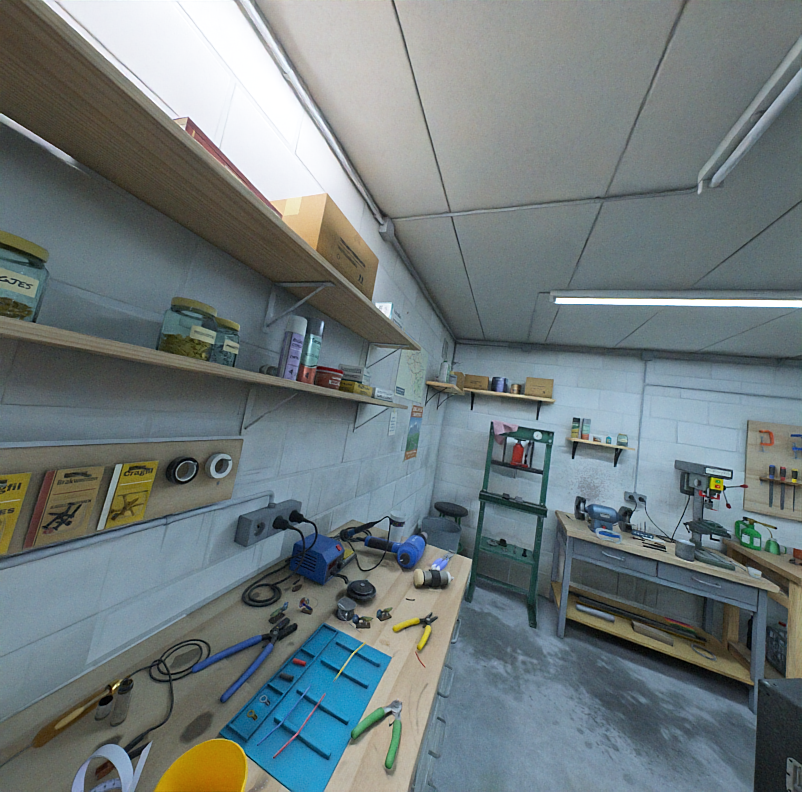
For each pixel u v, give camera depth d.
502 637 2.078
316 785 0.443
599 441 2.621
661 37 0.653
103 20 0.474
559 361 2.940
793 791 1.041
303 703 0.558
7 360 0.426
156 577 0.651
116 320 0.534
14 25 0.283
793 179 0.918
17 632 0.466
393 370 1.766
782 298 1.480
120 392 0.552
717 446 2.428
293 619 0.764
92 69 0.313
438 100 0.859
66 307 0.474
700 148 0.872
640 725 1.587
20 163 0.415
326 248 0.713
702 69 0.695
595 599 2.416
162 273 0.593
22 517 0.436
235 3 0.662
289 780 0.444
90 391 0.513
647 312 1.957
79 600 0.532
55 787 0.399
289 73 0.792
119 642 0.599
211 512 0.757
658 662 2.087
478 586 2.677
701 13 0.608
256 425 0.859
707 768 1.422
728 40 0.640
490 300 2.176
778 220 1.077
